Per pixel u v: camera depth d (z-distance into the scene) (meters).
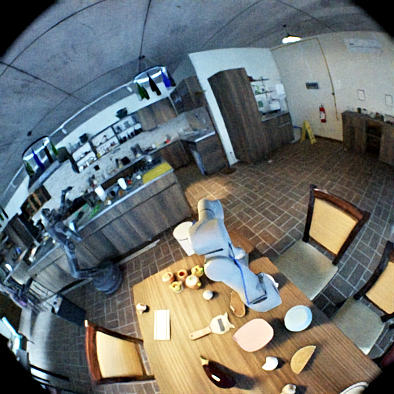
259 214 2.106
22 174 2.260
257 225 1.965
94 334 0.512
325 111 2.645
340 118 2.362
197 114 3.665
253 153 3.087
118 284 1.806
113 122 3.738
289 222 1.786
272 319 0.509
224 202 2.617
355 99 1.691
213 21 1.088
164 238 2.414
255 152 3.097
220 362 0.407
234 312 0.593
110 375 0.313
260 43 2.195
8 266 1.138
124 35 0.831
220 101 2.750
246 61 2.656
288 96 3.381
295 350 0.339
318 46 1.514
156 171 2.230
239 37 1.783
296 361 0.282
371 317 0.320
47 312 1.478
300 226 1.665
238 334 0.464
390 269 0.290
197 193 3.168
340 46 1.071
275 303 0.335
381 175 1.471
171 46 1.616
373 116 1.364
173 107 3.990
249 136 2.884
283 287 0.614
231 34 1.611
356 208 0.573
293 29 1.272
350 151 2.341
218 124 3.147
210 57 2.376
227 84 2.265
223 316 0.600
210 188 3.143
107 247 2.108
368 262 0.869
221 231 0.294
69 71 0.848
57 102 1.264
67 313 1.171
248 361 0.377
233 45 2.212
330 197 0.735
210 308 0.663
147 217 2.209
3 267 1.521
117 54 1.167
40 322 1.202
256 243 1.751
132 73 2.093
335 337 0.288
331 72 1.777
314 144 3.121
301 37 1.602
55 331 1.101
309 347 0.309
